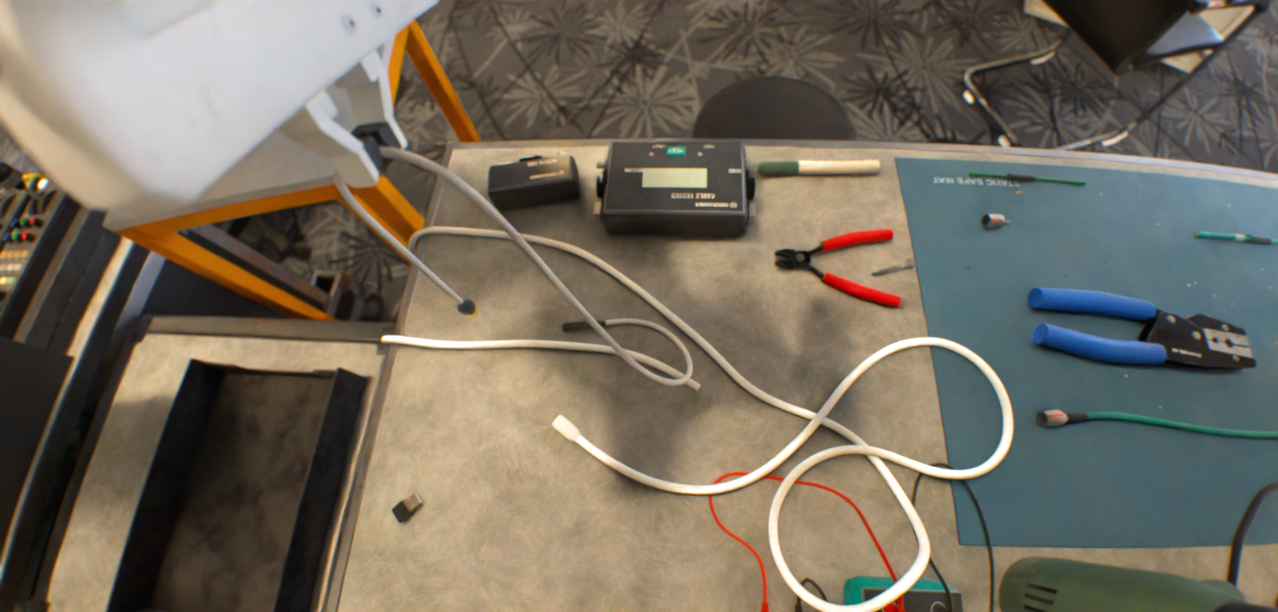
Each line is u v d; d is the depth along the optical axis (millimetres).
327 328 648
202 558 539
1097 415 358
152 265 756
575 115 1715
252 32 131
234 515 557
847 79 1676
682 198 433
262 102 137
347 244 1587
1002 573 333
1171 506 333
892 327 413
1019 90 1600
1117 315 388
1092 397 371
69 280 639
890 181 471
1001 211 445
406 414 422
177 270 803
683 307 438
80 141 95
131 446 607
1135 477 345
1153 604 212
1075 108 1552
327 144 180
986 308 409
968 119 1565
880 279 431
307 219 1649
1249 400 355
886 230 437
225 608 515
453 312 457
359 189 554
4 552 531
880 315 418
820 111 841
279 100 143
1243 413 352
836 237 439
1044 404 374
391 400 428
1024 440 365
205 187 123
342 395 567
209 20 118
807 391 399
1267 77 1565
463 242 487
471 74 1856
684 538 364
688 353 407
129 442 610
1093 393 373
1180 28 1101
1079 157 464
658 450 391
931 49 1706
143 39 102
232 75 126
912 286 426
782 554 354
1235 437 346
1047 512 343
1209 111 1512
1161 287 401
